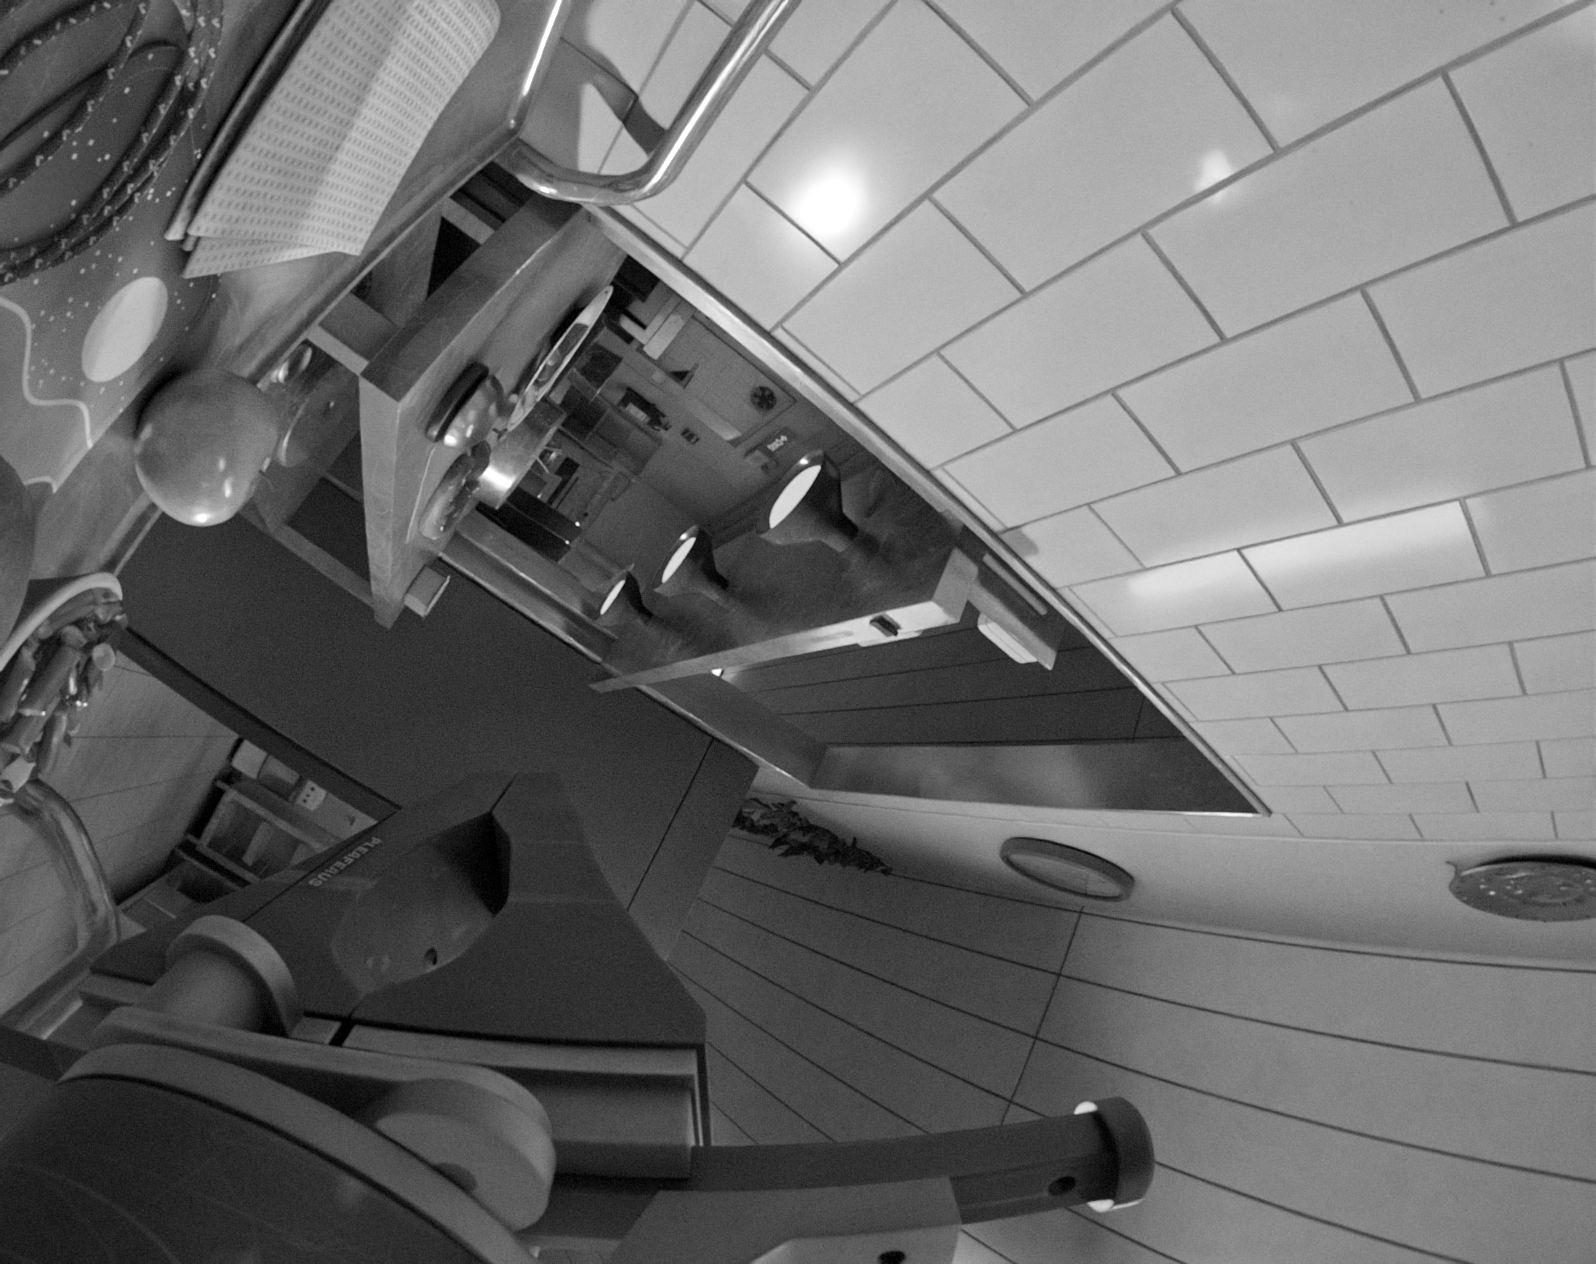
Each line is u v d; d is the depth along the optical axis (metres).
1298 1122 1.245
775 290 0.580
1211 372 0.464
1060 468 0.620
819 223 0.503
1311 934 1.460
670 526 7.624
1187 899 1.600
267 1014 0.065
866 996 2.573
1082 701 2.606
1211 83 0.303
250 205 0.223
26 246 0.136
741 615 1.164
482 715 1.765
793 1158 0.067
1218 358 0.452
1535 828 0.703
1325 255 0.351
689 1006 0.079
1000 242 0.455
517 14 0.323
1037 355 0.527
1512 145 0.239
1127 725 2.371
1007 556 0.753
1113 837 1.419
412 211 0.399
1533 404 0.341
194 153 0.183
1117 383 0.514
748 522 7.275
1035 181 0.405
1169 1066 1.575
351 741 1.585
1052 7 0.306
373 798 1.594
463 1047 0.070
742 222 0.529
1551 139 0.224
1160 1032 1.654
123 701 2.233
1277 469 0.505
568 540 2.140
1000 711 2.945
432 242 1.197
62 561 0.254
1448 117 0.249
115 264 0.181
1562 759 0.580
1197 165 0.347
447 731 1.713
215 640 1.437
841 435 5.560
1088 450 0.586
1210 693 0.814
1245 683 0.763
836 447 5.636
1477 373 0.351
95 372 0.206
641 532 7.446
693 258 0.583
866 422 0.675
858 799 2.041
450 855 0.119
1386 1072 1.161
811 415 5.500
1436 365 0.365
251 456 0.281
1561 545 0.404
